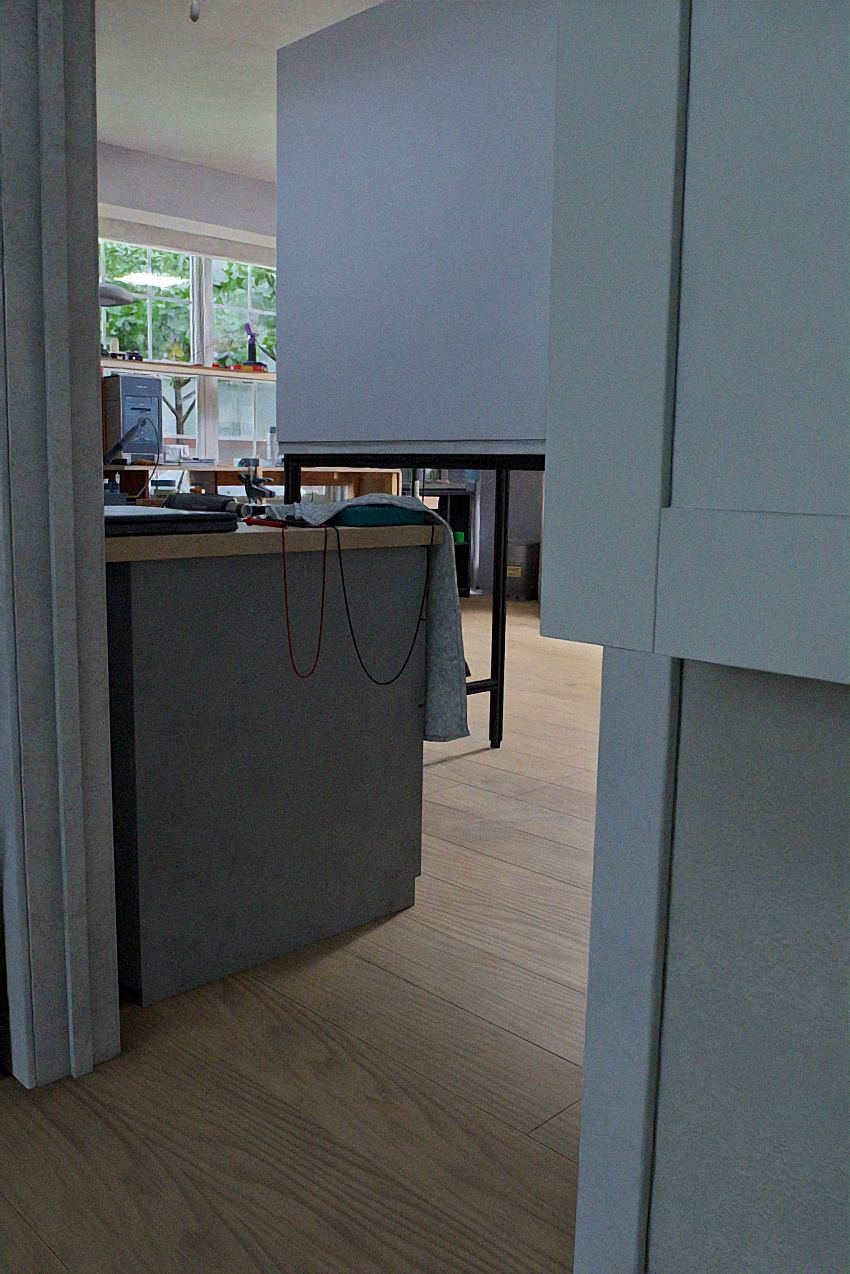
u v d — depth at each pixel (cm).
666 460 50.0
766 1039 64.6
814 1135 62.8
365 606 190.2
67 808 141.5
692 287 48.6
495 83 202.1
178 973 170.7
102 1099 142.1
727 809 65.2
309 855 187.6
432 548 202.2
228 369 547.1
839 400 44.3
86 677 142.6
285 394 257.4
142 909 164.6
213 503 172.3
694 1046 68.4
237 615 170.9
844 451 44.3
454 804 271.7
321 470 595.4
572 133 51.5
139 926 164.8
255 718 175.8
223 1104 141.7
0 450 131.2
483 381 211.3
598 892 71.2
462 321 213.8
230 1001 169.4
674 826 68.0
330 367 244.5
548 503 54.7
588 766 308.6
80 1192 123.4
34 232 130.5
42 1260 112.3
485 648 508.9
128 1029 160.2
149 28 387.8
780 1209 64.9
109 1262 112.4
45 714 139.0
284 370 256.9
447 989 174.7
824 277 44.2
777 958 63.6
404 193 222.3
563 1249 115.7
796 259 45.0
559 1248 115.9
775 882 63.3
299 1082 147.2
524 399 204.2
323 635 184.1
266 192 600.5
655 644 50.9
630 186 49.5
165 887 167.1
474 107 206.4
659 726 66.6
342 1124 137.8
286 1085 146.4
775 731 62.4
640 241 49.4
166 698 163.4
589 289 51.7
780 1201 64.8
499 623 321.1
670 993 69.3
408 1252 115.0
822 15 43.1
